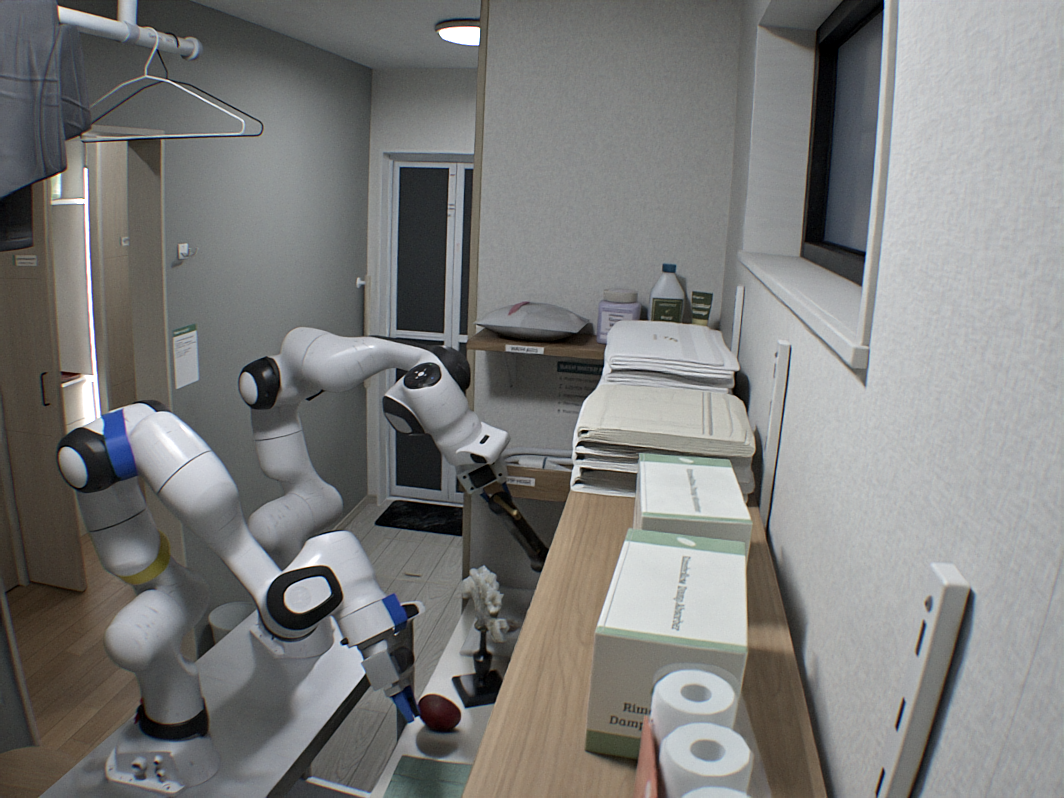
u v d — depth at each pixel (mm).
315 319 3788
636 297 1775
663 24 1708
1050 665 224
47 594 3364
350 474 4420
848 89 1138
